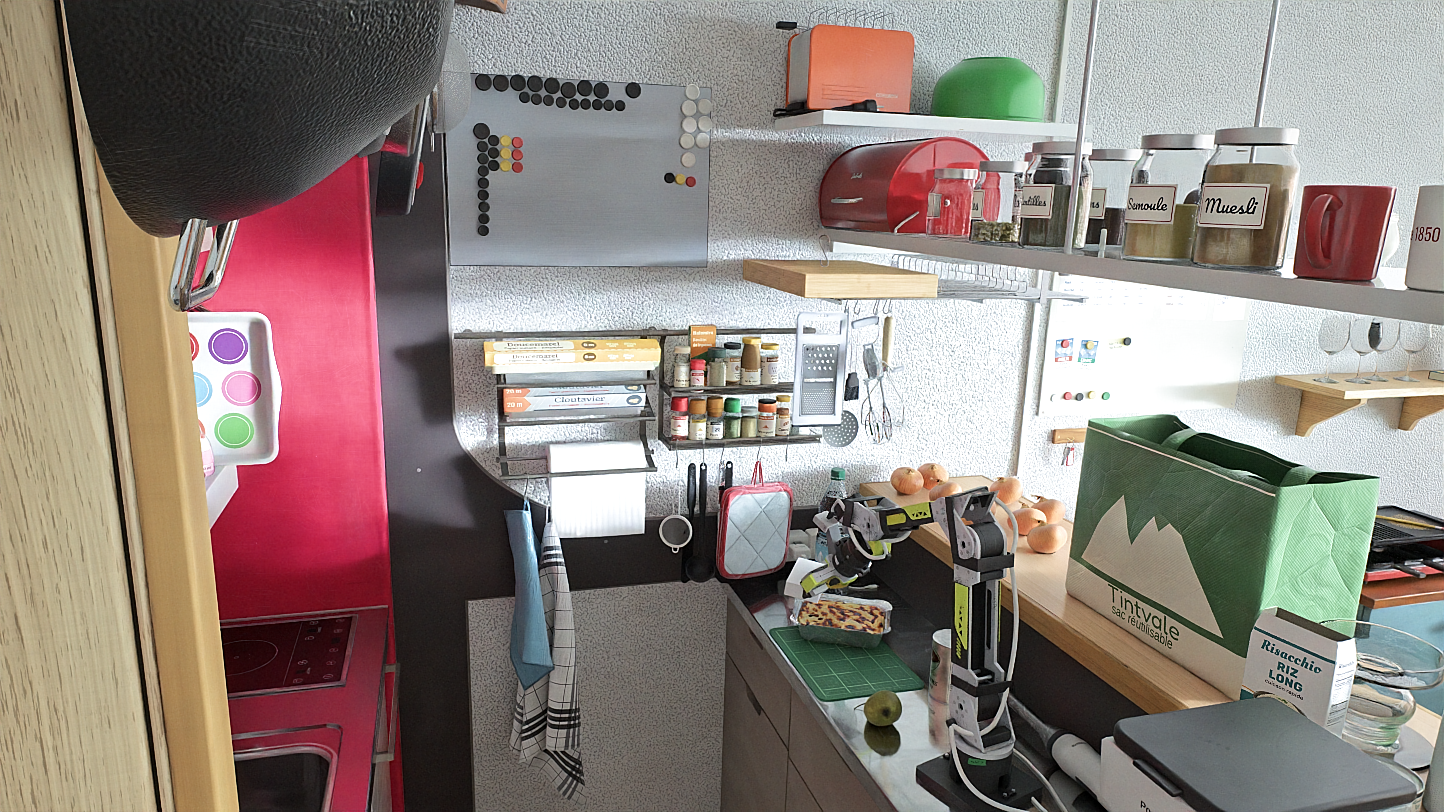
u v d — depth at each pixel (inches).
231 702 65.28
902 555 85.20
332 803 54.94
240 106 10.82
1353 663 46.40
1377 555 98.83
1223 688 53.66
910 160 70.01
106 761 18.97
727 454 87.48
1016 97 76.21
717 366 80.98
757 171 82.05
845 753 62.76
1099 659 58.82
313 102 11.61
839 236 80.43
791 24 76.07
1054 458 98.17
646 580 87.76
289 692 66.77
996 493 56.45
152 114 10.28
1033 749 62.38
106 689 18.65
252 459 71.79
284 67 10.79
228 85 10.48
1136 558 59.36
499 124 74.83
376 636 75.42
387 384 77.05
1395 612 94.93
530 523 77.92
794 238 84.45
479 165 75.12
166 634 18.71
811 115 73.44
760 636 79.20
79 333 17.09
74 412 17.36
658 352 79.27
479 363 79.08
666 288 82.16
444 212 75.25
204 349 70.49
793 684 71.91
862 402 90.24
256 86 10.73
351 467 77.42
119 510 18.11
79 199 16.74
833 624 76.34
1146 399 99.35
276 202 13.76
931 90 84.89
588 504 80.30
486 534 82.36
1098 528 62.69
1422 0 97.99
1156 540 57.50
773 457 88.90
